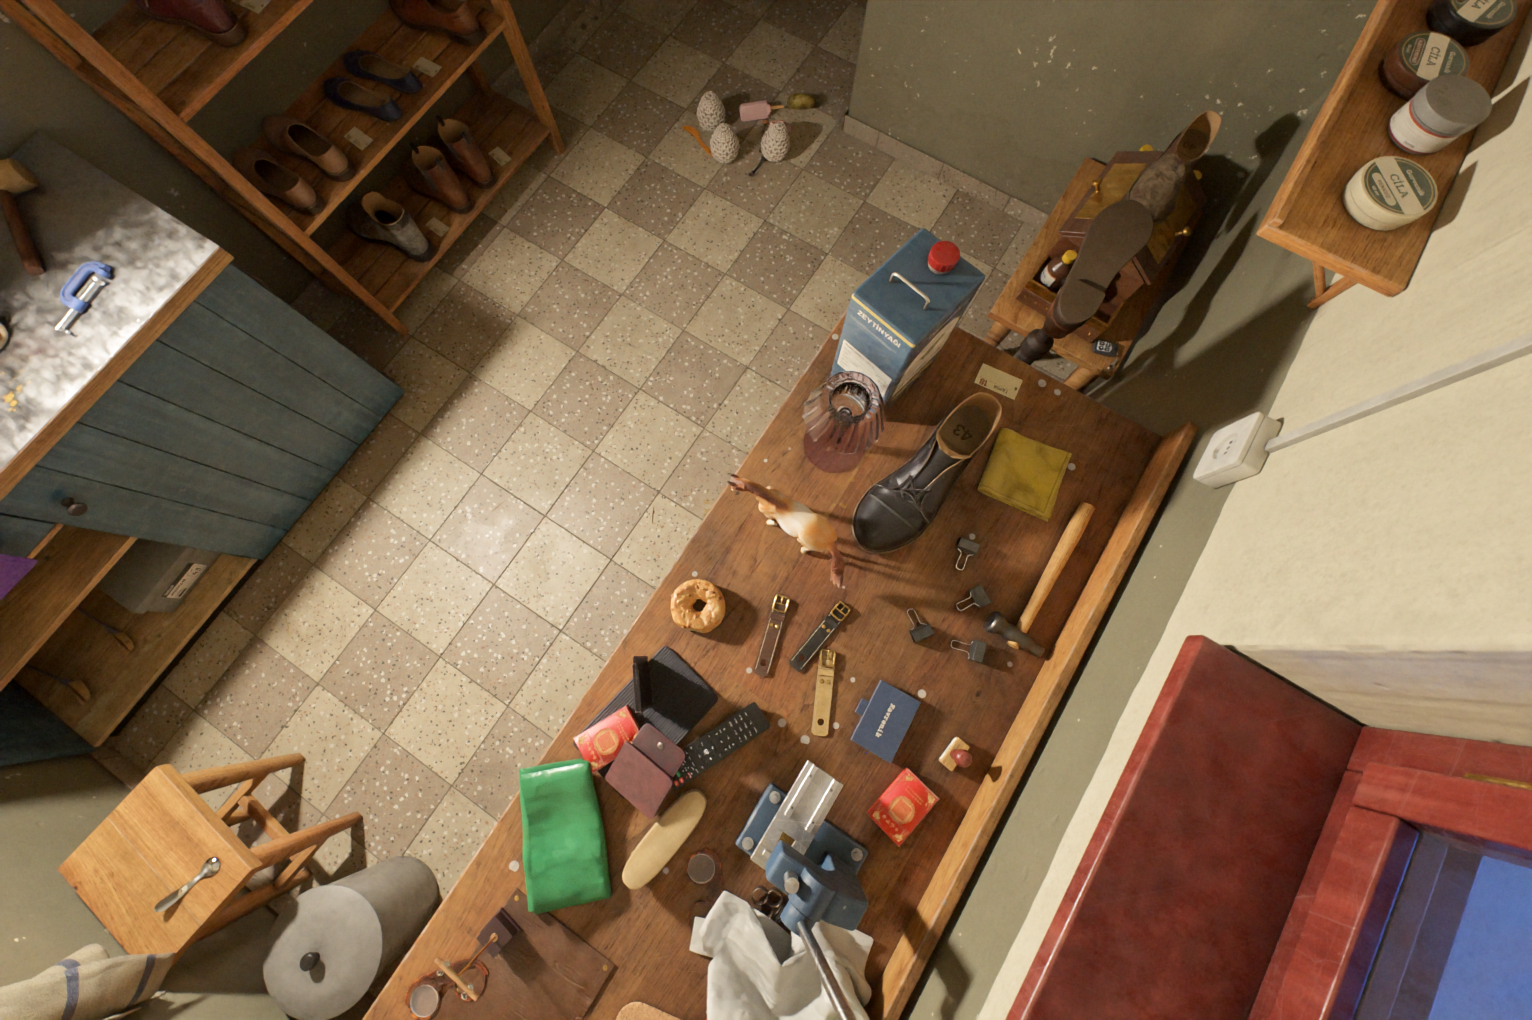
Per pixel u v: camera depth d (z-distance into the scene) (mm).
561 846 912
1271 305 1039
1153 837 611
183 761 1760
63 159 1306
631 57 2358
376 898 1428
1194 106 1563
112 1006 1126
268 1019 1342
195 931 1263
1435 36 786
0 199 1241
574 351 2055
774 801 913
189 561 1726
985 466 1060
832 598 1010
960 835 901
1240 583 703
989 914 777
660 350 2051
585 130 2277
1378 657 517
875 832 923
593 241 2159
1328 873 554
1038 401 1088
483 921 904
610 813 936
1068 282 1230
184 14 1270
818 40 2361
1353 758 621
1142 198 1385
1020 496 1038
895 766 945
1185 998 577
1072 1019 575
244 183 1417
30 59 1271
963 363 1108
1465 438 540
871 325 859
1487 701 483
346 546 1906
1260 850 607
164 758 1763
